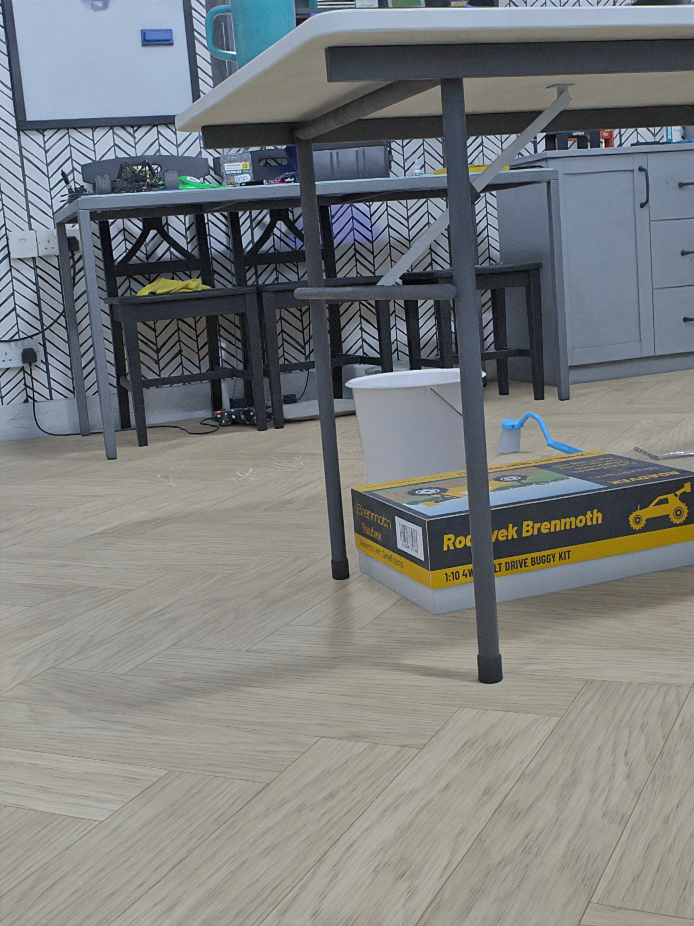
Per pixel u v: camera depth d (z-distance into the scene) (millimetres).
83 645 1651
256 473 2928
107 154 3970
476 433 1327
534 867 960
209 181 4095
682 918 871
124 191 3399
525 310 4343
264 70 1315
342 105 1586
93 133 3946
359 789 1129
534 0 4413
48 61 3858
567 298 4139
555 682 1362
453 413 2237
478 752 1190
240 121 1736
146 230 3948
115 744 1288
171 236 4075
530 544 1690
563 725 1239
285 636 1615
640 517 1750
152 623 1728
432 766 1166
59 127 3888
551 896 915
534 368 3853
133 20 3930
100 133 3953
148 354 4100
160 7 3954
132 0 3921
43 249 3906
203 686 1446
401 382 2457
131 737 1304
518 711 1286
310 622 1669
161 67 3980
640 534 1753
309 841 1035
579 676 1375
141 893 971
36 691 1478
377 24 1139
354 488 1893
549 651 1468
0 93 3834
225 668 1505
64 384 4018
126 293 4049
